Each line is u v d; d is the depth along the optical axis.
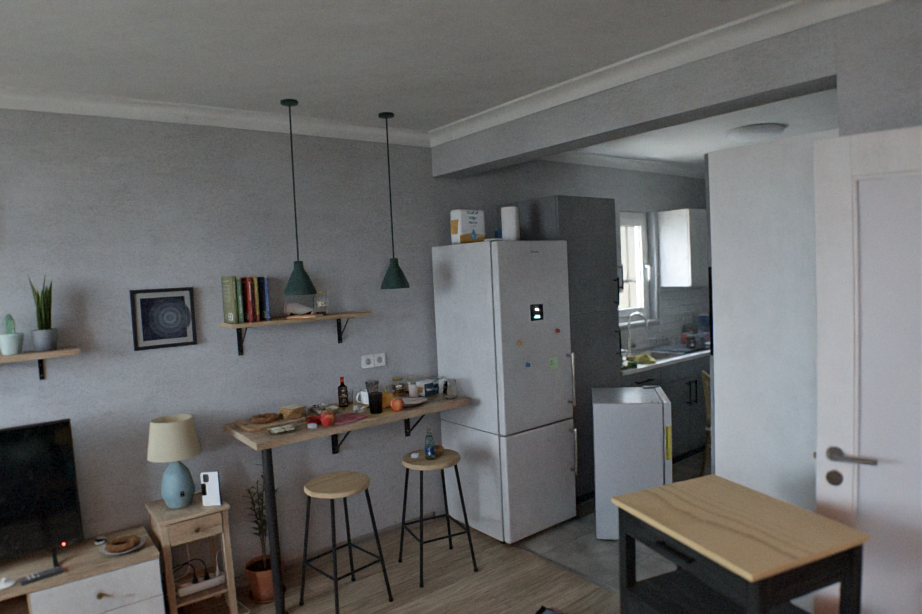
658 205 5.628
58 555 2.586
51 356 2.563
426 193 3.999
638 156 5.150
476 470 3.759
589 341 4.131
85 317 2.796
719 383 2.648
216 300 3.176
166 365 3.026
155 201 2.979
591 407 4.158
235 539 3.253
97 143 2.810
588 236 4.106
